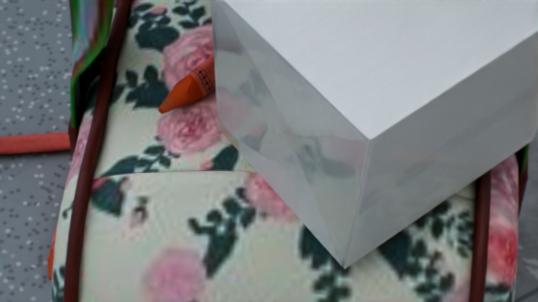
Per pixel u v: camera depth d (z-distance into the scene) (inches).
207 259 21.45
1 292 33.76
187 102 22.53
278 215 21.49
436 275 21.23
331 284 21.31
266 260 21.37
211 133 22.36
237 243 21.41
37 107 37.59
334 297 21.32
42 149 36.35
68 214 22.19
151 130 22.63
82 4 22.08
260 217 21.49
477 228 21.33
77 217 21.90
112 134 22.89
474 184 21.92
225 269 21.42
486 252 21.23
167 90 23.01
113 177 22.24
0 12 39.91
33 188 35.81
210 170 21.90
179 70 23.16
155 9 24.10
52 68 38.51
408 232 21.33
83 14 22.22
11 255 34.46
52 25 39.58
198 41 23.47
